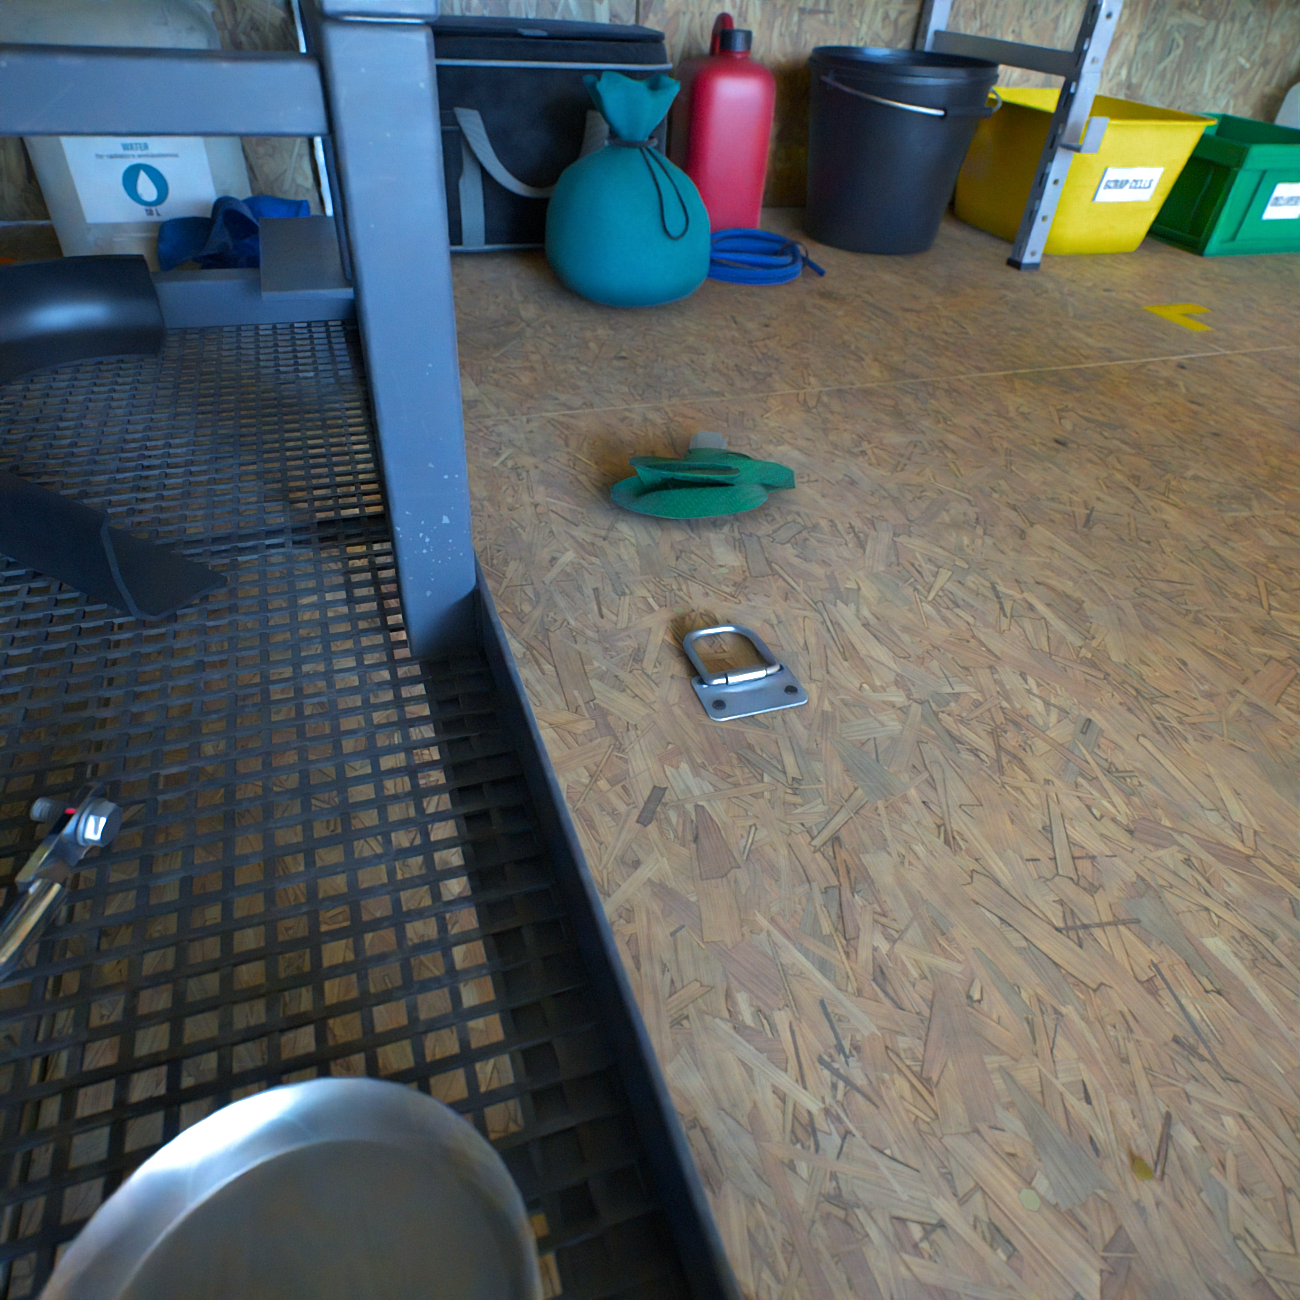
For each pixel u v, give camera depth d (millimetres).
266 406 573
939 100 1232
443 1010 381
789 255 1271
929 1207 331
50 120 240
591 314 1094
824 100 1297
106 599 382
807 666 578
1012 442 870
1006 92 1558
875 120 1258
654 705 540
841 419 890
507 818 323
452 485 340
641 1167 231
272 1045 250
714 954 409
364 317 292
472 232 1221
